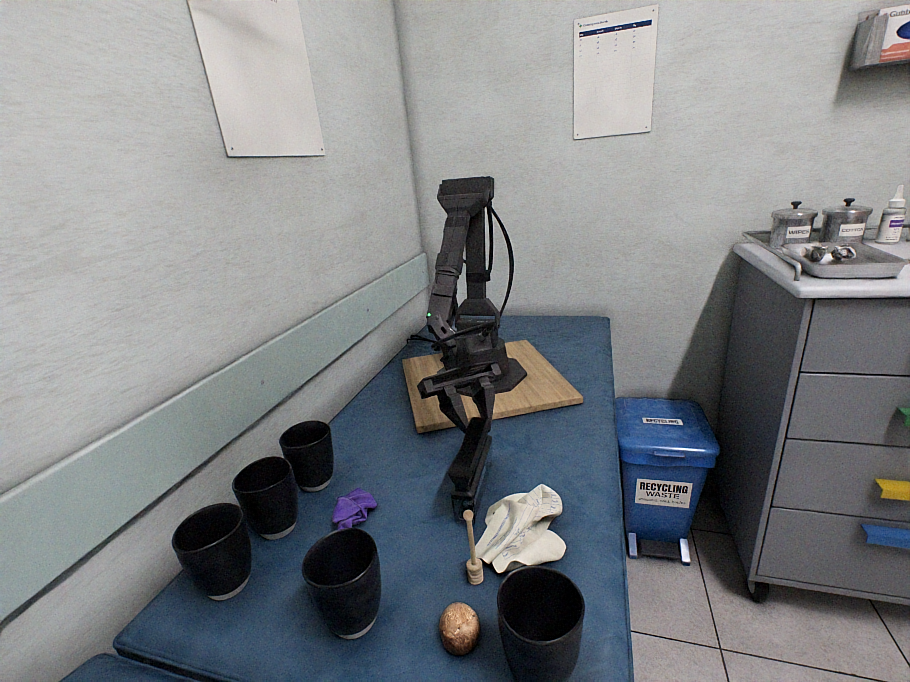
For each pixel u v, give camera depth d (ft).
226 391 2.398
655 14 3.784
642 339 4.867
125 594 1.946
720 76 3.829
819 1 3.484
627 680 1.494
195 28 2.201
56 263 1.667
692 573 4.376
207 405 2.281
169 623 1.813
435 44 4.352
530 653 1.295
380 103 4.103
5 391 1.531
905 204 3.803
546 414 3.032
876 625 3.764
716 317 4.569
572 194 4.514
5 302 1.526
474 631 1.576
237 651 1.681
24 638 1.600
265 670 1.613
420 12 4.284
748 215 4.155
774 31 3.624
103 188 1.820
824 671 3.480
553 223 4.672
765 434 3.511
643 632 3.887
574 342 4.134
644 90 4.006
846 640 3.676
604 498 2.247
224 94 2.377
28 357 1.591
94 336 1.800
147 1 1.977
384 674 1.555
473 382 2.640
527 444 2.730
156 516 2.077
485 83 4.357
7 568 1.511
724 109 3.907
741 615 3.947
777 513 3.514
